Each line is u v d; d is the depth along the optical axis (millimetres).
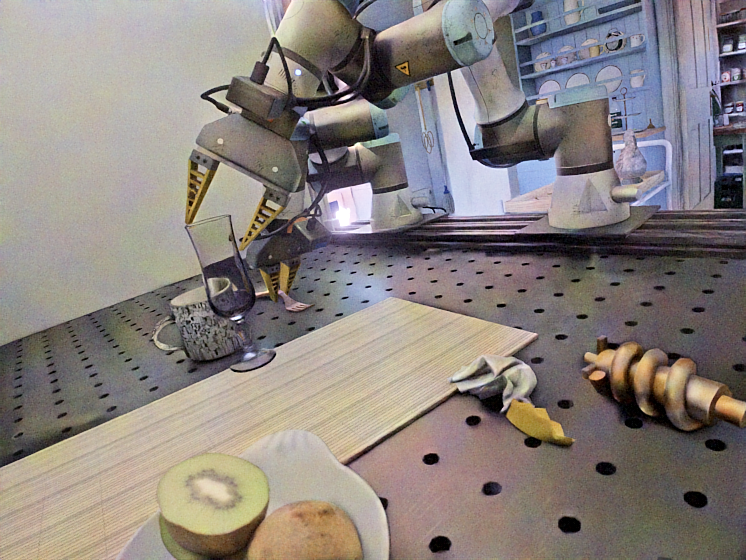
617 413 295
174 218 1093
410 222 983
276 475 278
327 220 1356
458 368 399
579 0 2917
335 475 262
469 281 635
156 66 1026
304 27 407
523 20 3238
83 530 281
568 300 497
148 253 1058
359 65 456
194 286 1010
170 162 1073
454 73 3387
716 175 3955
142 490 315
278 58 413
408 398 369
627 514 216
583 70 3086
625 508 220
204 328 531
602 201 630
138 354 630
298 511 193
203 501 202
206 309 527
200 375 512
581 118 610
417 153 4477
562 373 359
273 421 377
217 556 197
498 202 1689
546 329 441
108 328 810
